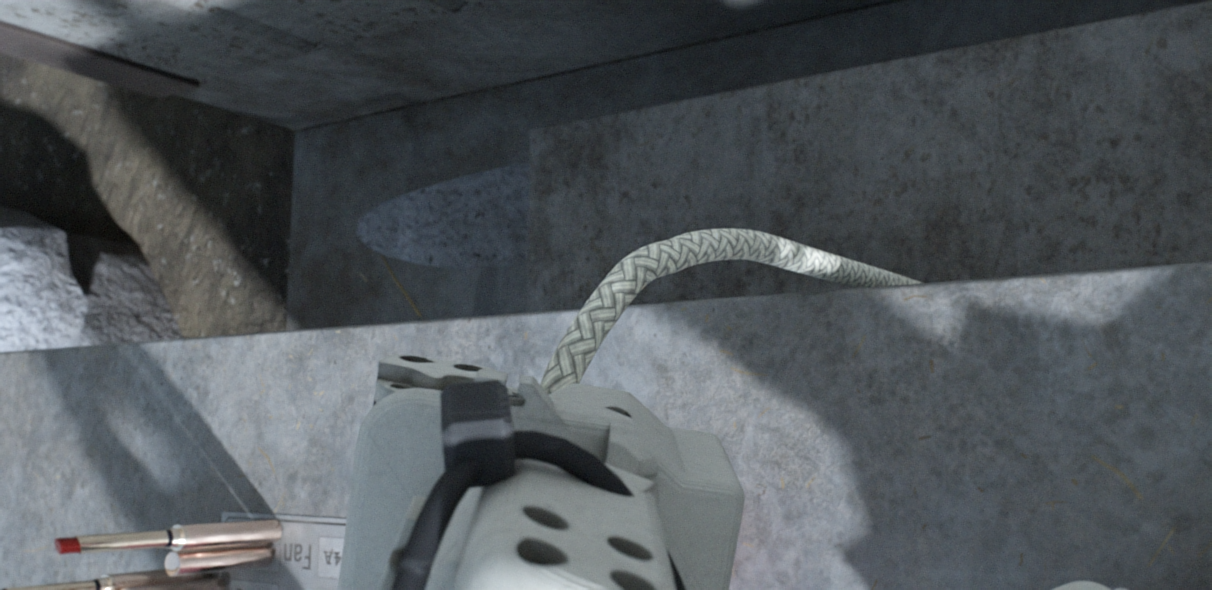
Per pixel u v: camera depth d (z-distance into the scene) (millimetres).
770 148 1076
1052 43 940
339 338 502
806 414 374
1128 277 324
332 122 1638
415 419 186
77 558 592
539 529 121
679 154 1132
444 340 467
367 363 491
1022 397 336
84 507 594
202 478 543
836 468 366
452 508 130
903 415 356
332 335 505
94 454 595
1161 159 883
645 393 410
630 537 130
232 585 522
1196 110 873
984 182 958
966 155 969
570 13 1221
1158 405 316
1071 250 912
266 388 525
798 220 1050
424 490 187
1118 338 324
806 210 1047
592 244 1179
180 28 1263
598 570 116
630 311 418
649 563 124
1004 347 341
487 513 126
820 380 373
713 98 1118
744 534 381
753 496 381
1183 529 309
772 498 377
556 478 141
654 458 188
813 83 1058
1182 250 867
